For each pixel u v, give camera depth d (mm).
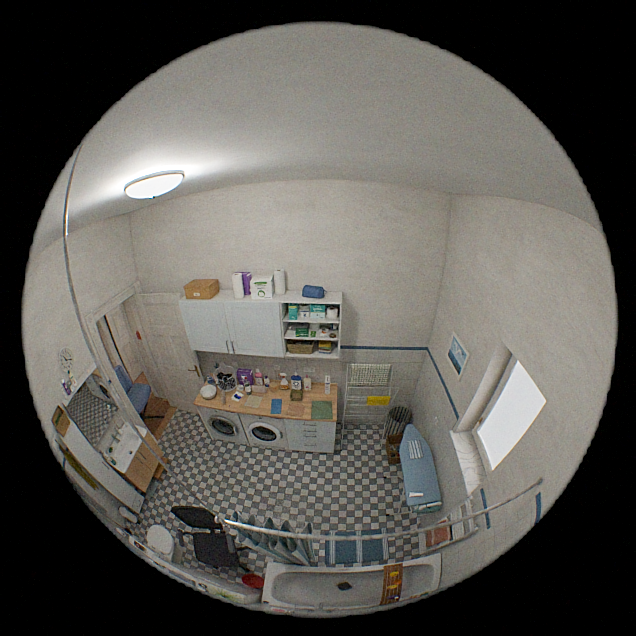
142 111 170
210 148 587
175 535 1623
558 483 375
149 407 3641
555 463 533
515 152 318
